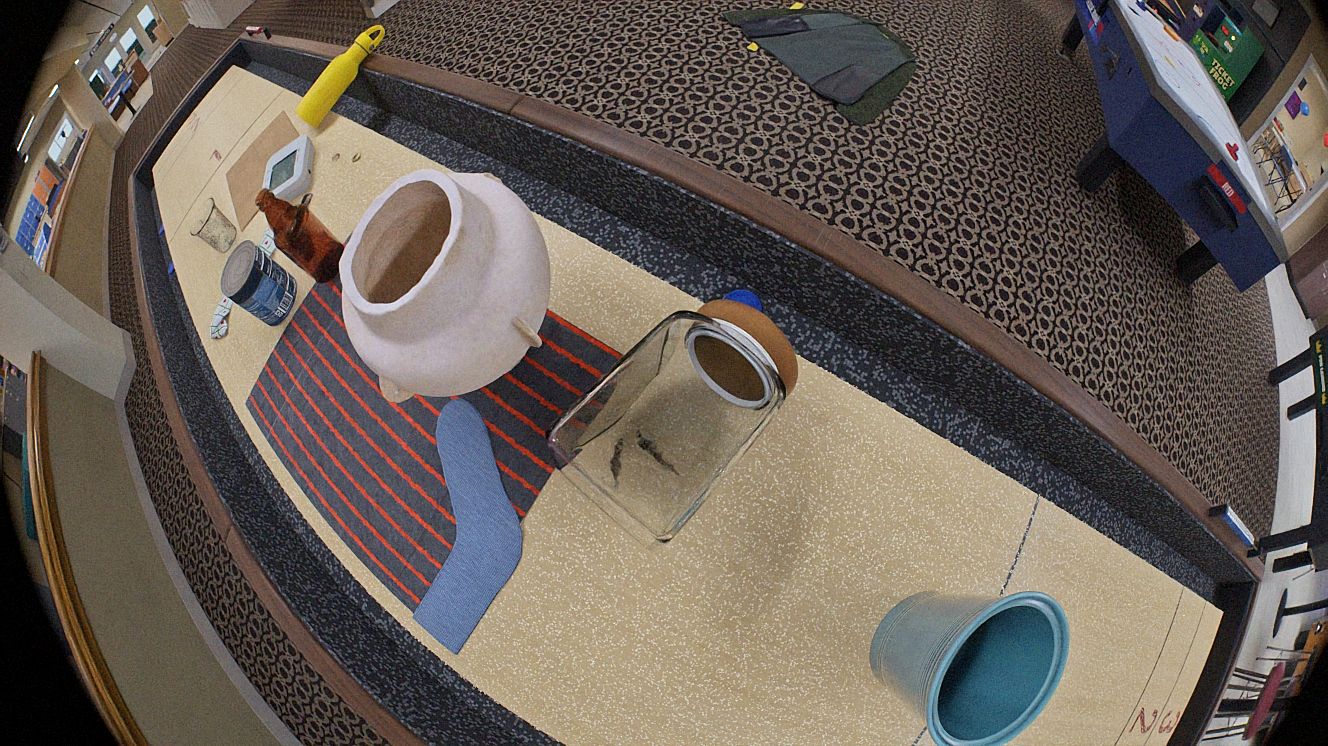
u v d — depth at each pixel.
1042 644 0.265
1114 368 1.283
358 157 0.618
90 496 0.475
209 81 0.851
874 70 1.724
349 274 0.297
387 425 0.468
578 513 0.447
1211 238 1.015
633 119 1.598
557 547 0.434
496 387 0.489
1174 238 1.563
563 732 0.354
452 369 0.326
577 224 0.672
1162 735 0.233
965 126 1.669
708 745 0.354
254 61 1.004
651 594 0.419
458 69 1.754
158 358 0.429
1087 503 0.522
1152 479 0.406
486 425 0.474
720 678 0.386
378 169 0.610
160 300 0.536
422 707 0.354
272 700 0.754
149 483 0.973
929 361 0.541
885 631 0.381
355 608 0.448
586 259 0.549
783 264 0.553
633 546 0.437
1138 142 1.065
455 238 0.293
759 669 0.390
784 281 0.583
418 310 0.292
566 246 0.555
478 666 0.378
